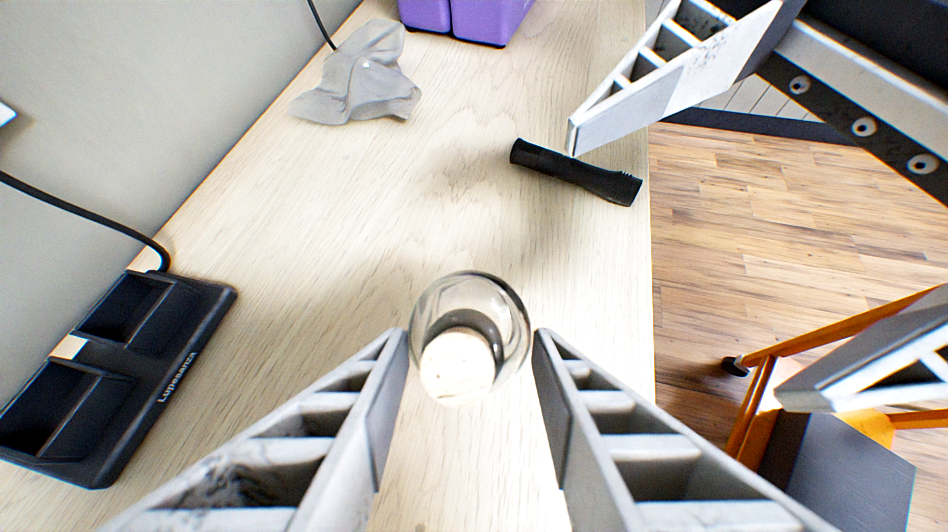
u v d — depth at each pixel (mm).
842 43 96
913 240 1296
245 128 385
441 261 289
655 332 1129
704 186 1458
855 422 785
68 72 238
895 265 1242
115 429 210
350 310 267
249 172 349
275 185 338
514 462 212
